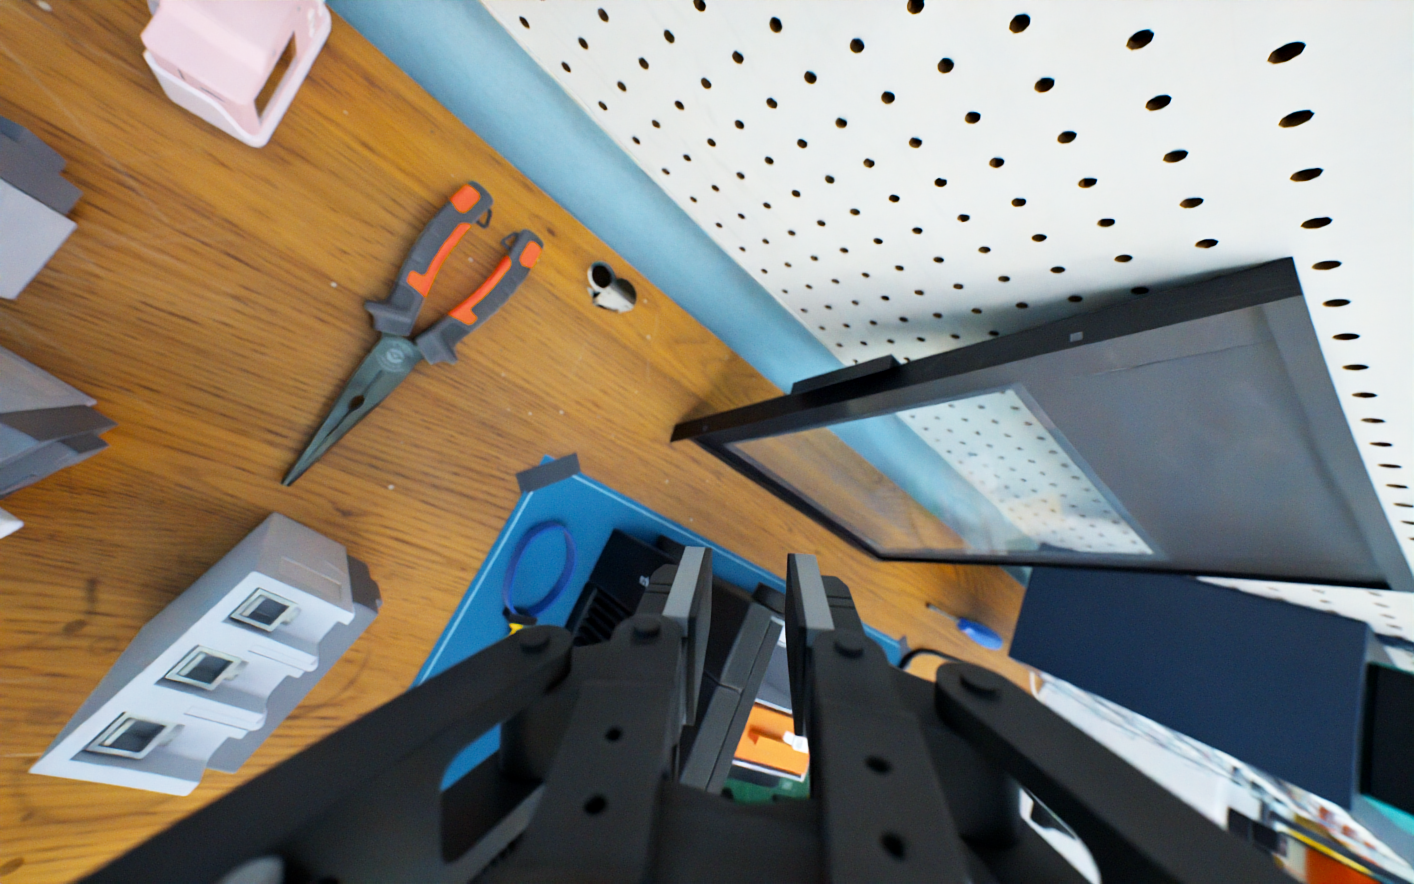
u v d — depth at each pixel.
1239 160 0.212
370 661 0.392
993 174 0.252
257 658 0.253
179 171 0.328
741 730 0.327
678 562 0.398
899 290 0.355
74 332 0.312
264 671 0.270
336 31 0.363
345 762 0.069
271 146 0.348
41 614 0.314
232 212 0.339
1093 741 0.075
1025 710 0.080
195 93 0.303
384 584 0.392
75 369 0.312
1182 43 0.189
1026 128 0.228
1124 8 0.186
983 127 0.235
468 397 0.415
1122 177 0.231
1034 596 0.680
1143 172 0.227
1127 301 0.288
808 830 0.061
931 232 0.298
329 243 0.364
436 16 0.365
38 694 0.317
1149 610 0.606
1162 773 0.987
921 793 0.059
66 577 0.316
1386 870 0.971
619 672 0.084
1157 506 0.425
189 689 0.246
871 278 0.356
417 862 0.073
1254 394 0.305
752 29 0.241
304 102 0.355
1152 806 0.067
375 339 0.380
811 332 0.457
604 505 0.484
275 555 0.283
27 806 0.320
